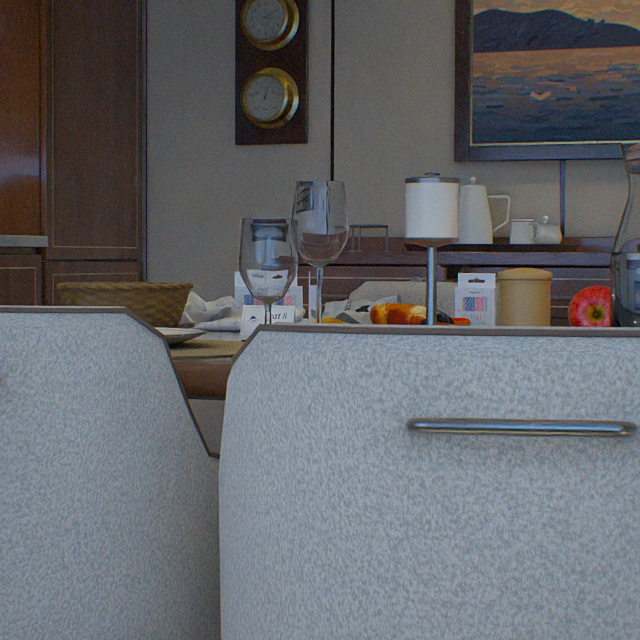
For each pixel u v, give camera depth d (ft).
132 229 16.120
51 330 4.997
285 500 3.850
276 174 15.817
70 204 14.919
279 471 3.853
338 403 3.752
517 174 14.942
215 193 16.063
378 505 3.748
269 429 3.861
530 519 3.682
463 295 8.488
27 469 5.065
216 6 15.981
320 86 15.615
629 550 3.661
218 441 16.156
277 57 15.716
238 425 3.953
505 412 3.662
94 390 5.014
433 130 15.219
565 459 3.653
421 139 15.265
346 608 3.803
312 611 3.841
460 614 3.734
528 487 3.674
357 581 3.784
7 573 5.128
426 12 15.199
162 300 7.606
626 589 3.672
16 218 14.610
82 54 15.077
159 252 16.314
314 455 3.793
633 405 3.621
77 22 14.974
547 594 3.697
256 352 3.863
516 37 14.831
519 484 3.677
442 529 3.717
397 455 3.722
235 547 4.008
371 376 3.716
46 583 5.095
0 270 13.789
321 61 15.601
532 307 6.956
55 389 5.018
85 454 5.033
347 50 15.500
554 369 3.633
